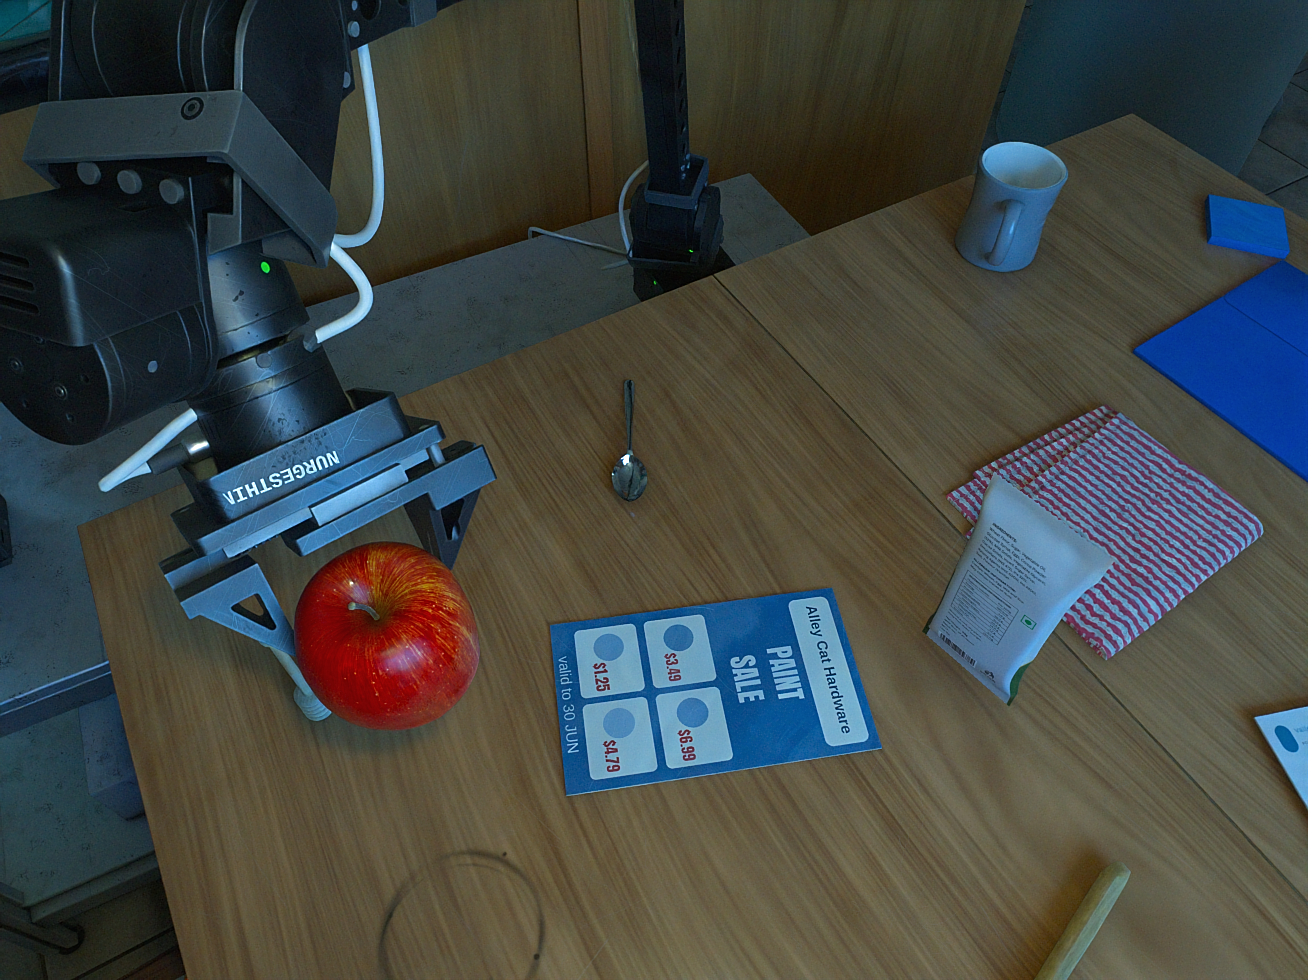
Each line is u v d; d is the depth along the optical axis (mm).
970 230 885
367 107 427
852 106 1467
